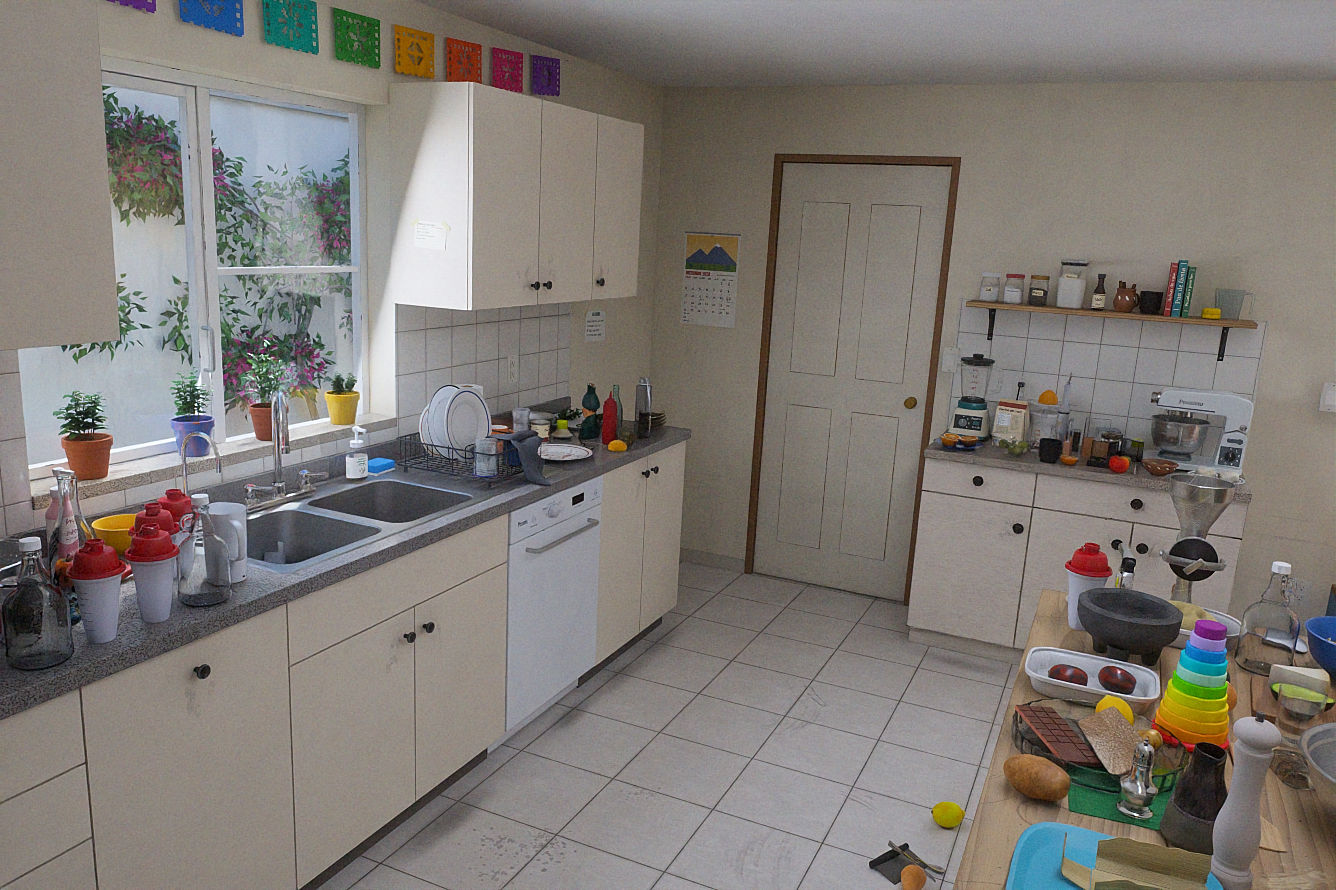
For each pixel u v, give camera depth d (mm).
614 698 3763
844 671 4103
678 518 4323
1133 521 3889
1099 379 4320
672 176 4992
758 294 4912
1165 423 3989
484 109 3122
